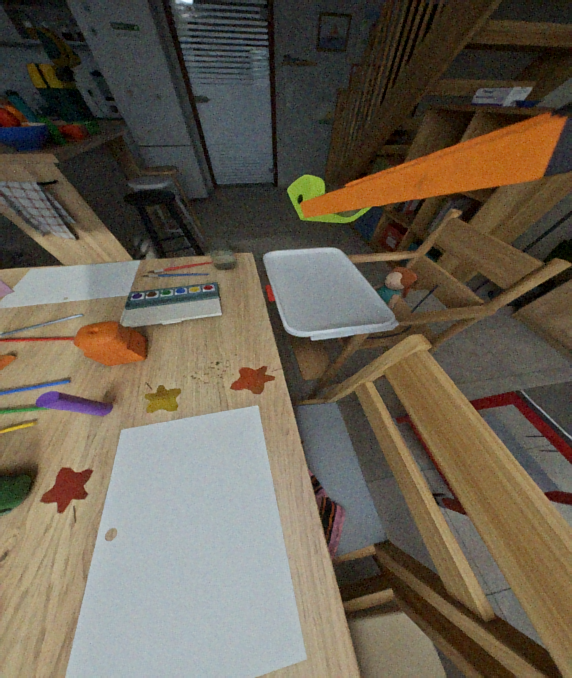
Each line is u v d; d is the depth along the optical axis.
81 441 0.316
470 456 0.242
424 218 1.512
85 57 2.174
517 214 1.152
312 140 3.069
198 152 2.991
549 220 1.490
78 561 0.235
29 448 0.309
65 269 0.620
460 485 0.256
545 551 0.185
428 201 1.399
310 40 2.295
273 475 0.290
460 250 0.588
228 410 0.349
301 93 2.636
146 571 0.230
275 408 0.352
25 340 0.437
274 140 2.993
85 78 2.289
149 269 0.626
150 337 0.452
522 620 0.629
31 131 0.961
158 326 0.473
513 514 0.206
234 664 0.193
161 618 0.210
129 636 0.203
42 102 2.247
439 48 1.129
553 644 0.185
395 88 1.449
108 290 0.557
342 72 2.534
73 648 0.198
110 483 0.282
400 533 0.751
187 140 2.461
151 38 1.838
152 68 1.977
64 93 1.368
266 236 2.313
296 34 2.248
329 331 0.443
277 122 2.839
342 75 2.556
